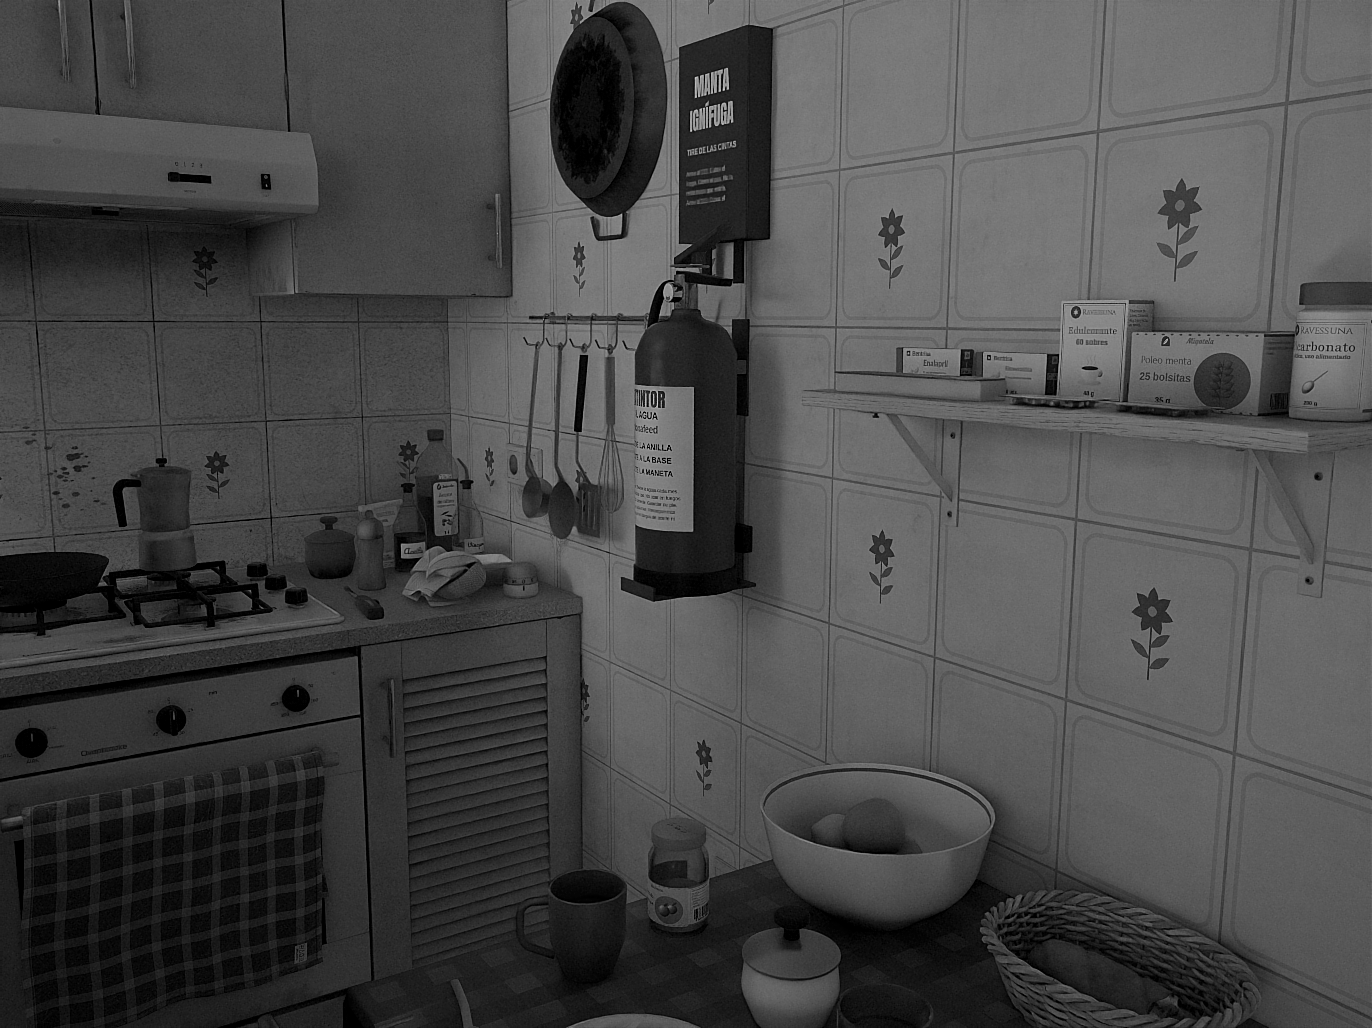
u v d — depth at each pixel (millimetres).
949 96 1392
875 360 1533
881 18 1472
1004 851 1423
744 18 1695
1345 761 1074
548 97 2187
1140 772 1255
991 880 1444
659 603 2020
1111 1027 1060
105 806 1772
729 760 1886
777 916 1135
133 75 1916
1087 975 1150
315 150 2130
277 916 1935
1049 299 1300
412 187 2236
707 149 1723
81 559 2101
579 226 2134
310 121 2118
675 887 1339
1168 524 1202
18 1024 1809
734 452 1716
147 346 2324
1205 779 1193
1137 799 1261
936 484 1426
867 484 1566
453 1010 1167
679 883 1349
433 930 2183
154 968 1840
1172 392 1102
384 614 2106
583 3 2056
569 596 2249
